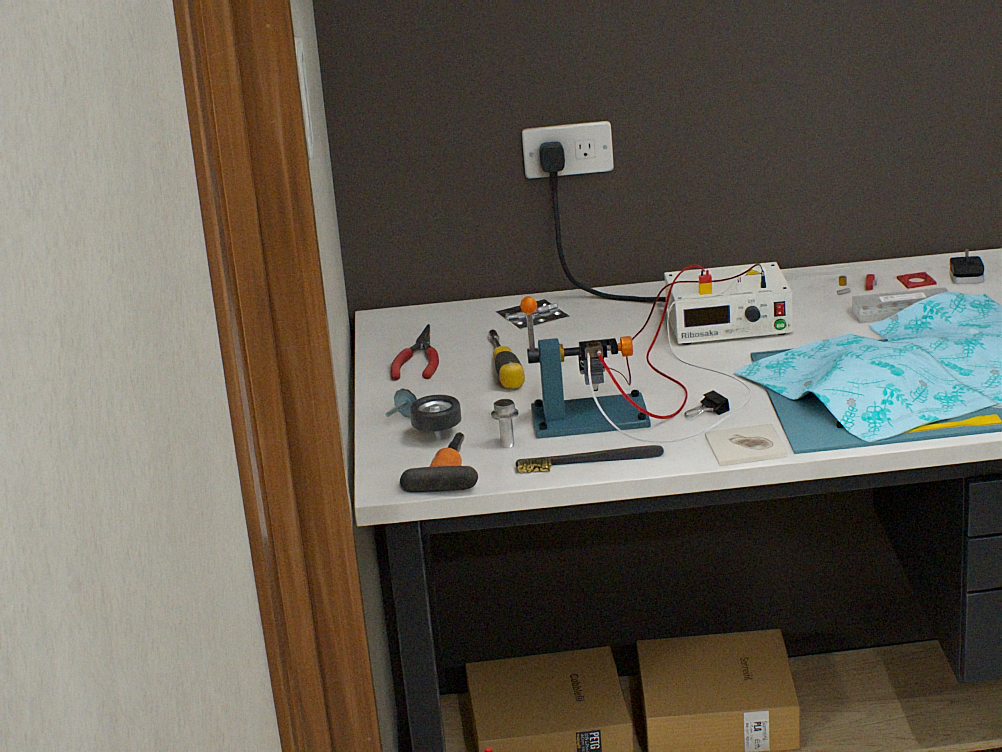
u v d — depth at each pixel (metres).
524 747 2.800
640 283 2.885
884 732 2.850
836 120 2.823
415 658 2.441
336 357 2.462
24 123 0.663
